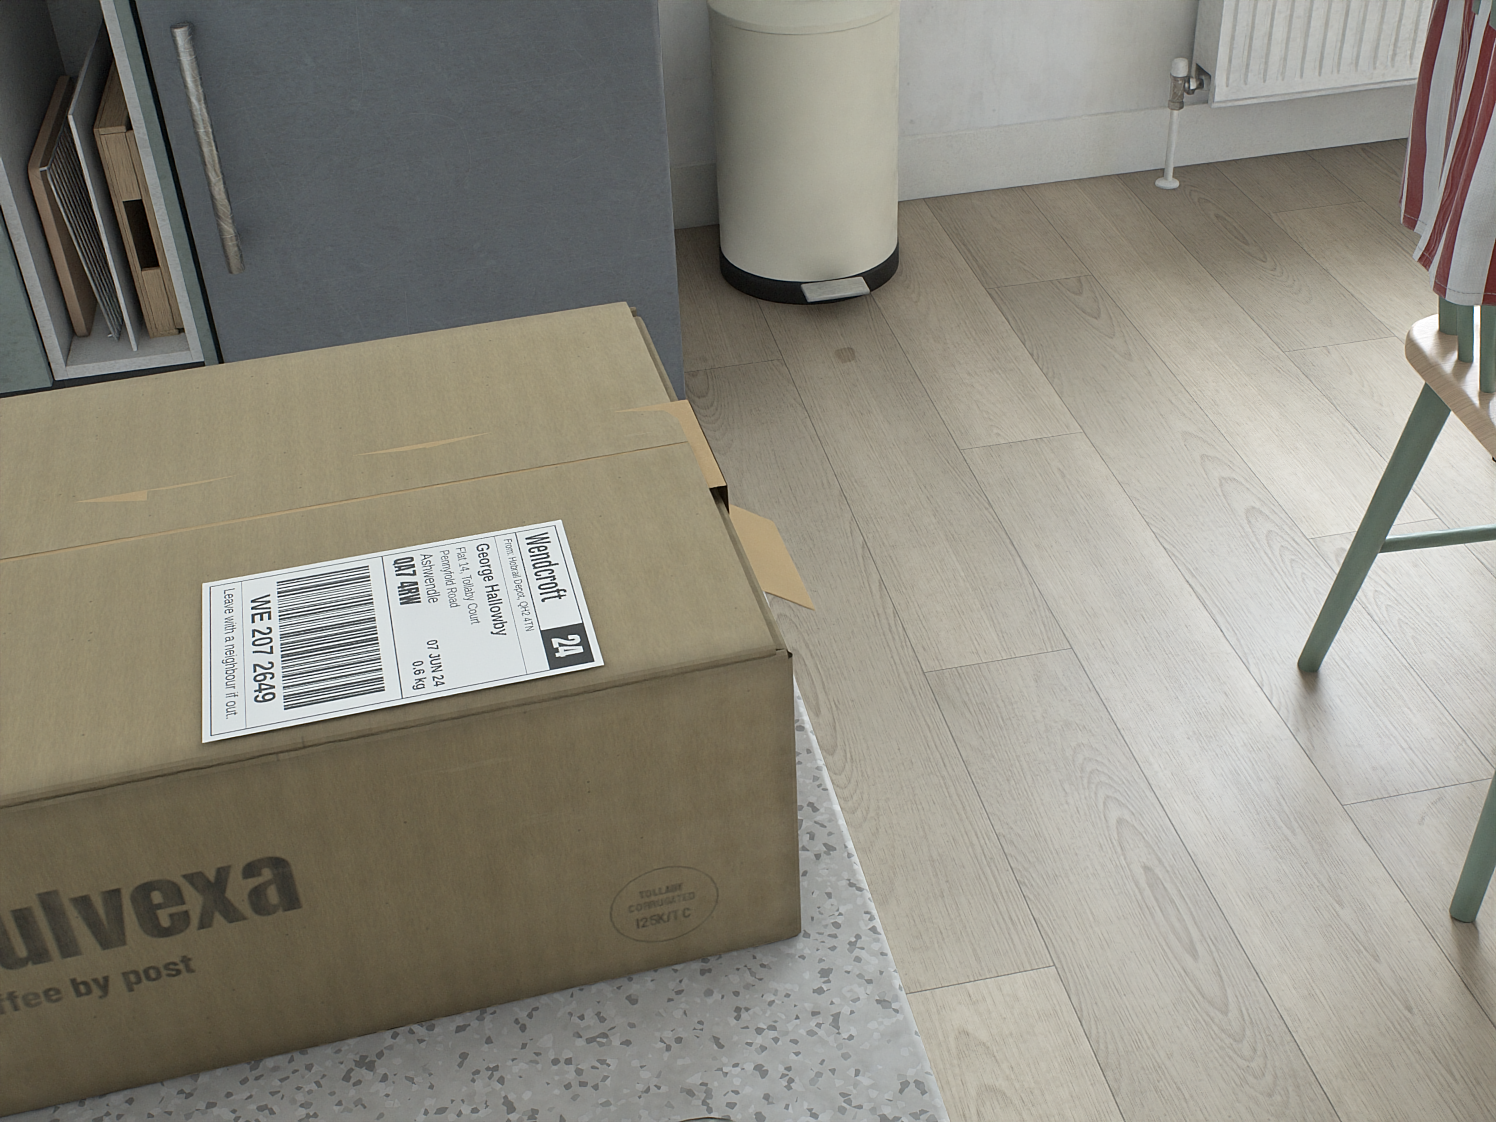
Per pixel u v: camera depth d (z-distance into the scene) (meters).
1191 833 1.764
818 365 2.574
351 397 0.524
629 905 0.455
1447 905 1.673
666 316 2.311
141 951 0.422
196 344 2.334
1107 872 1.726
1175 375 2.508
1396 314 2.628
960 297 2.730
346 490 0.481
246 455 0.499
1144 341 2.592
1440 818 1.767
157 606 0.441
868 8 2.503
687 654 0.418
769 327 2.676
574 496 0.474
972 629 2.049
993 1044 1.562
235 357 2.220
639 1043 0.454
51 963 0.416
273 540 0.463
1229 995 1.595
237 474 0.491
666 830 0.444
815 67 2.510
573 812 0.432
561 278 2.249
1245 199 2.979
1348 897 1.686
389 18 2.019
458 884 0.436
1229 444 2.353
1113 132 3.039
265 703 0.408
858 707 1.944
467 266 2.214
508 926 0.448
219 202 2.039
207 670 0.419
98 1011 0.429
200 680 0.417
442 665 0.417
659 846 0.446
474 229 2.187
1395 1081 1.512
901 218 2.974
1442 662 1.965
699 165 2.918
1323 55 2.907
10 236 2.201
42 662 0.425
